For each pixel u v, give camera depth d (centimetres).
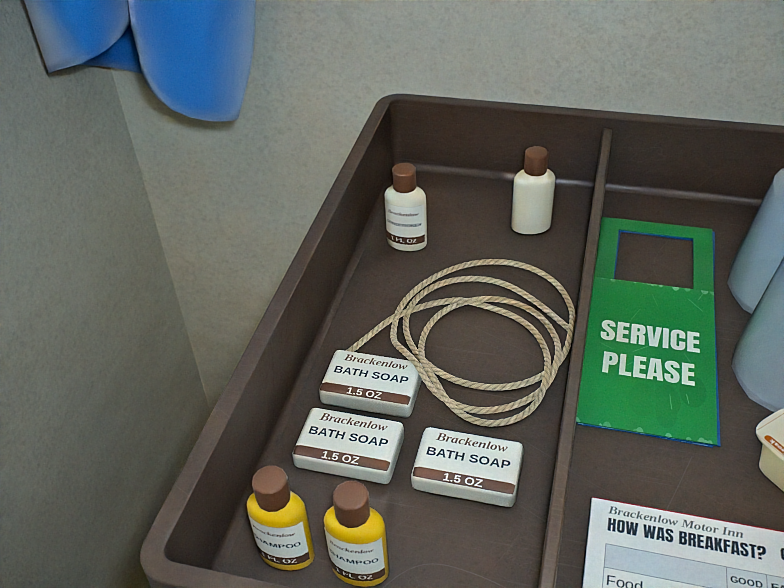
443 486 51.7
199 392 130.1
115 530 110.6
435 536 50.5
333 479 53.9
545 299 65.4
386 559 47.4
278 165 98.5
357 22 84.0
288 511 45.7
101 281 99.4
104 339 101.7
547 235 71.2
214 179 102.4
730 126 69.5
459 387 59.1
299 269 58.5
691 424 55.5
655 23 76.7
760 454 53.7
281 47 88.0
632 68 80.1
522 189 68.4
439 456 52.8
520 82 83.9
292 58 88.6
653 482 52.6
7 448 86.6
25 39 80.9
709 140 70.5
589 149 73.9
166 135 99.8
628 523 49.8
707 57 77.6
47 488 94.4
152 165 103.4
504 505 51.4
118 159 99.4
